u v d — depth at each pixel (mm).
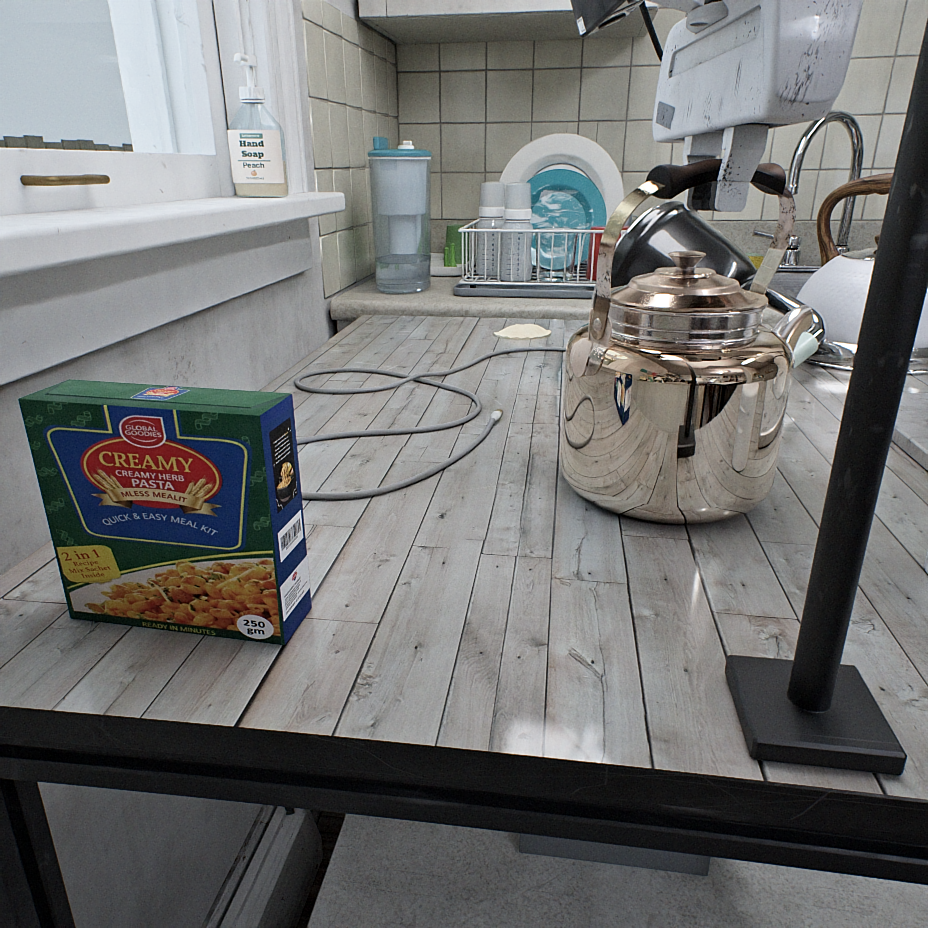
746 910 983
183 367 892
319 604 431
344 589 446
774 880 1023
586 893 1003
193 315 909
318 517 537
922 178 248
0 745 390
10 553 634
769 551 489
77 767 377
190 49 994
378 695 357
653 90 1715
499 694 358
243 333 1047
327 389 823
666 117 524
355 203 1516
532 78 1746
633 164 1778
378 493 571
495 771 327
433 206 1885
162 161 910
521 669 375
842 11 366
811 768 315
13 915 427
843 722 324
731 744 328
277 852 1171
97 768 376
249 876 1100
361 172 1546
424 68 1772
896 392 275
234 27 1013
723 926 962
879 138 1684
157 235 692
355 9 1465
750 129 434
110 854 806
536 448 666
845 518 295
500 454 652
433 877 1025
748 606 428
